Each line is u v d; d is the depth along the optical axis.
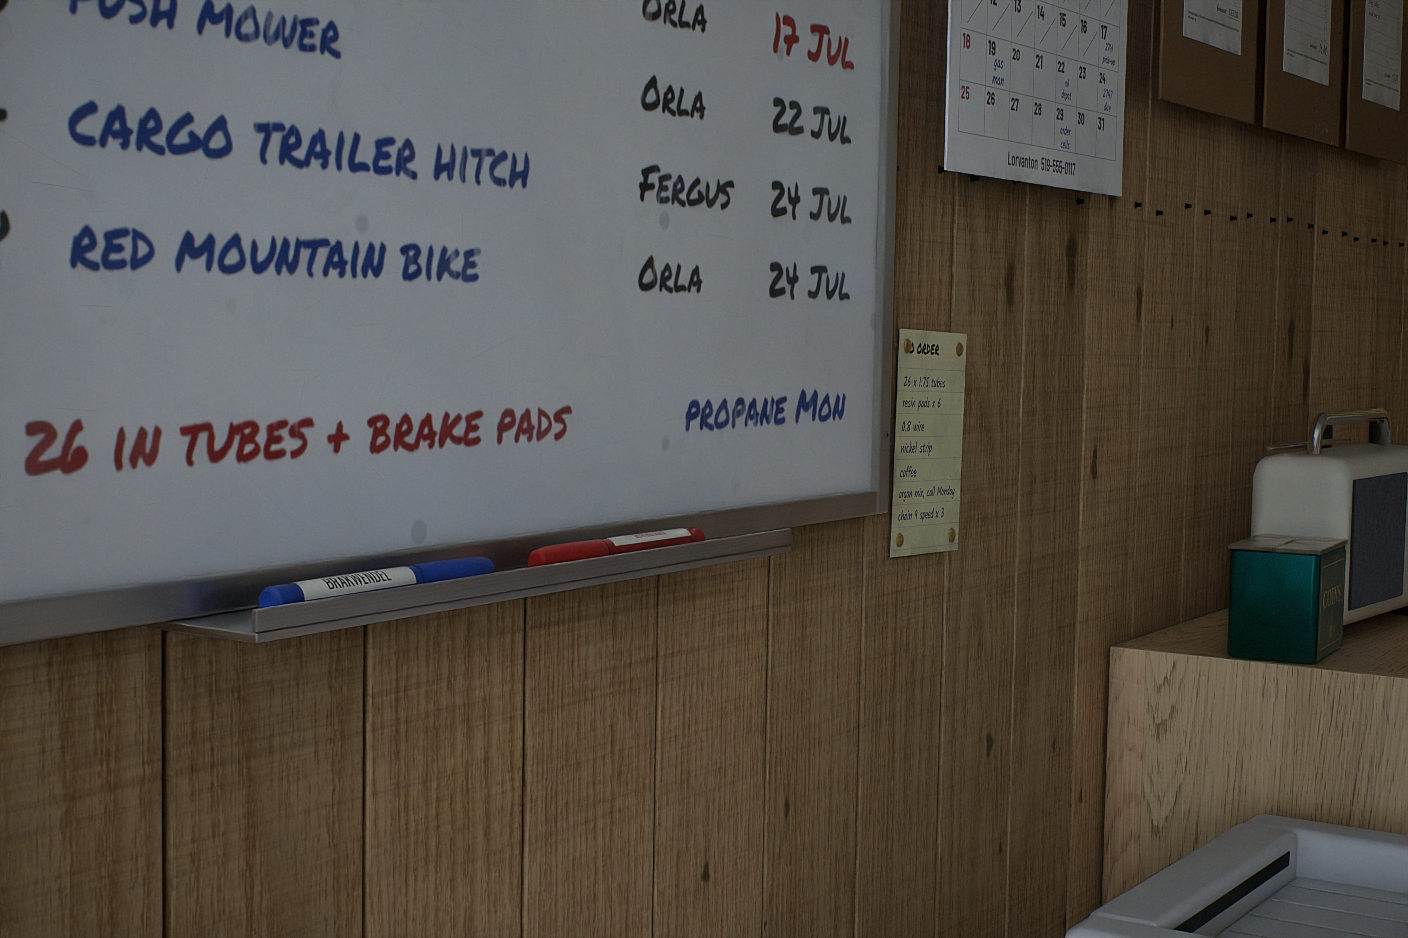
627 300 1.066
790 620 1.255
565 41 1.010
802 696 1.273
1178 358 1.789
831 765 1.309
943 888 1.455
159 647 0.832
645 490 1.089
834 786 1.314
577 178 1.024
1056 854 1.624
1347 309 2.213
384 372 0.913
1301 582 1.605
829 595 1.294
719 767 1.194
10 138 0.740
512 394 0.990
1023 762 1.560
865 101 1.266
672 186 1.095
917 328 1.375
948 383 1.412
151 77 0.793
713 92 1.123
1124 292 1.675
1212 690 1.637
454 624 0.986
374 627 0.938
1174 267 1.768
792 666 1.260
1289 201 2.023
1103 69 1.539
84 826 0.805
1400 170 2.361
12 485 0.749
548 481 1.018
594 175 1.036
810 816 1.290
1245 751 1.625
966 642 1.464
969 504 1.456
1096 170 1.538
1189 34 1.672
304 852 0.908
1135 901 1.265
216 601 0.829
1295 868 1.447
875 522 1.340
